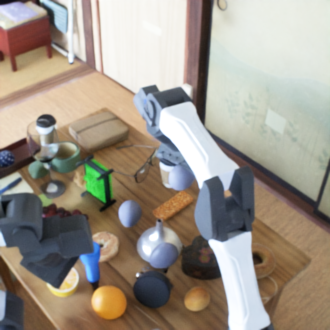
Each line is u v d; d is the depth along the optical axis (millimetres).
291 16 1921
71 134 1574
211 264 1120
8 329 895
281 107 2197
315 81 1978
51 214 1198
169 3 2408
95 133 1519
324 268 2031
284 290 1947
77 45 3351
